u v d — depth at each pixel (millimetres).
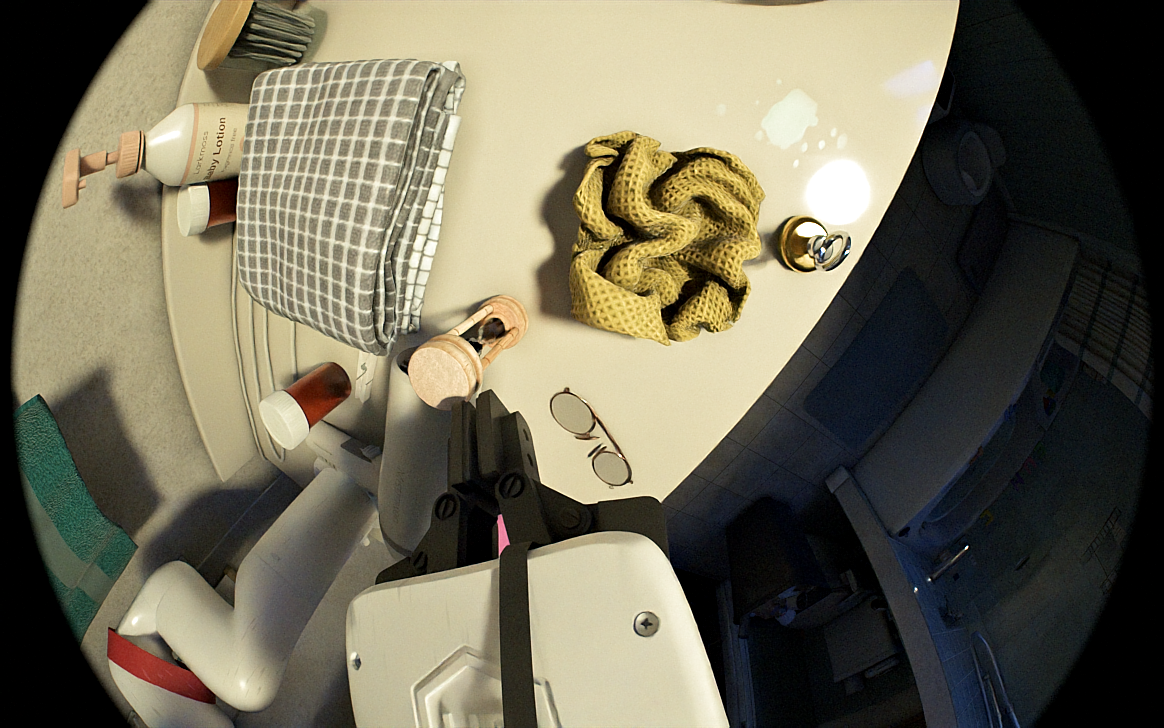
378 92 102
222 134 99
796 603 907
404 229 157
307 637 594
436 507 101
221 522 306
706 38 116
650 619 55
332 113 105
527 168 168
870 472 1070
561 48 131
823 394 1066
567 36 126
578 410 238
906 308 852
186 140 71
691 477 1328
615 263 158
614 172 156
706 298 169
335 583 798
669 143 152
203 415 237
